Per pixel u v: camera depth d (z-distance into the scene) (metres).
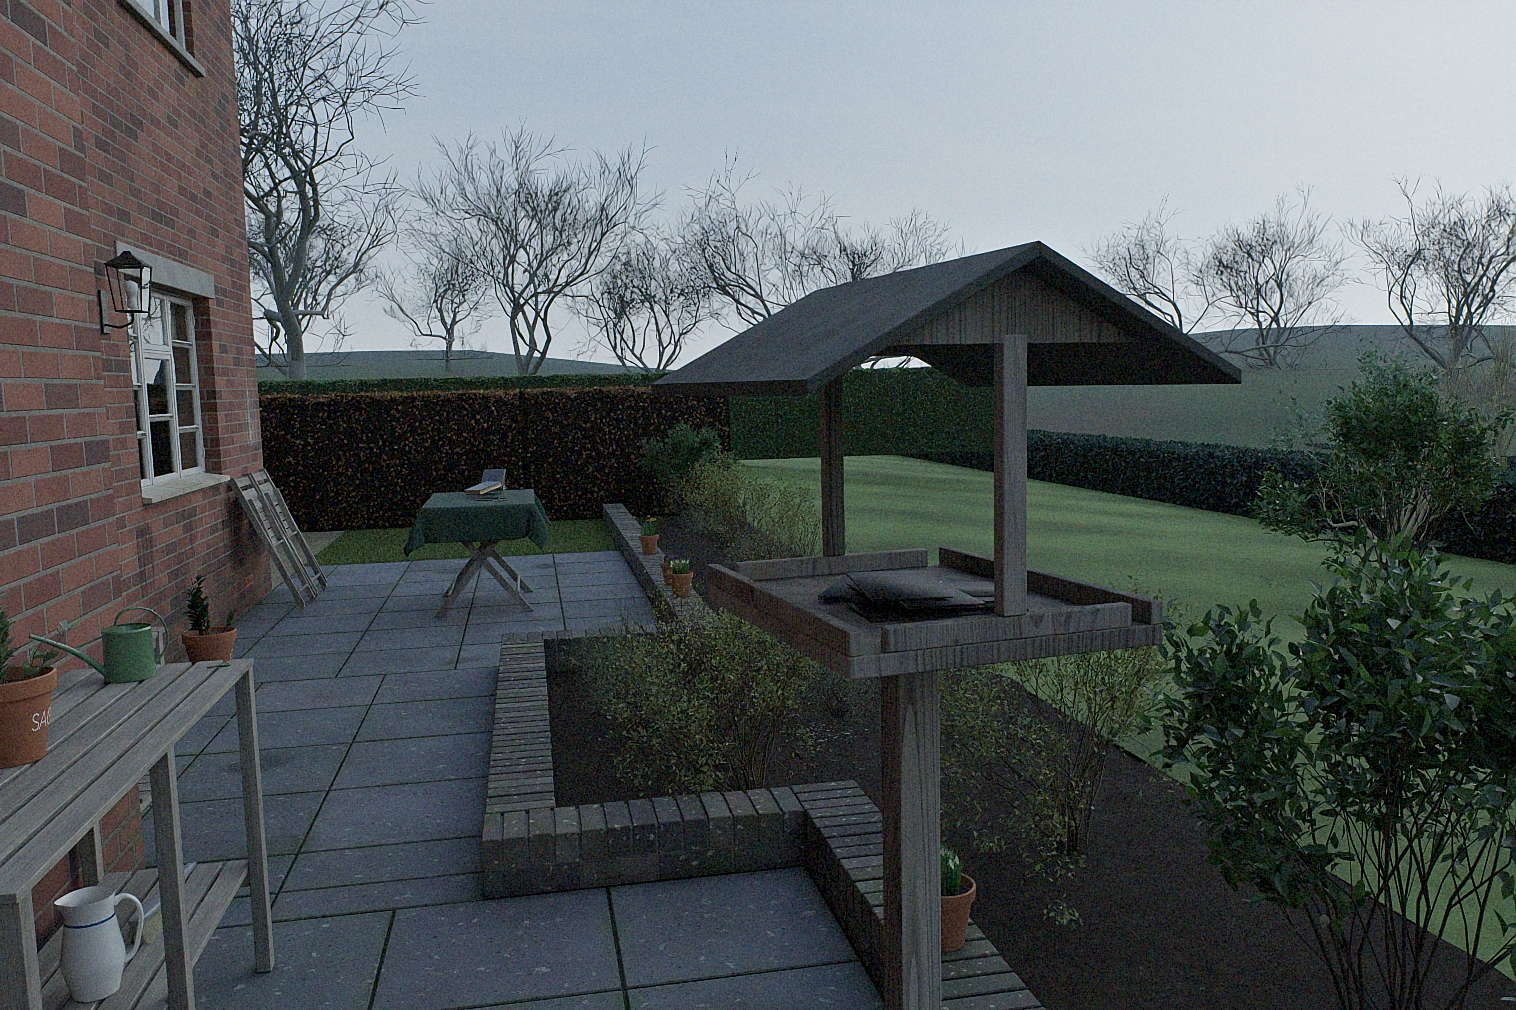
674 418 13.041
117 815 3.158
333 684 5.886
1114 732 3.484
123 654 2.696
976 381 1.468
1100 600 1.163
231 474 7.731
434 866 3.602
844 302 1.203
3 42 2.669
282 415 12.273
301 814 4.073
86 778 2.028
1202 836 3.696
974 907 3.239
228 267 7.904
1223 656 2.360
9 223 2.656
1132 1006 2.715
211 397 7.435
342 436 12.384
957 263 1.070
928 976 1.265
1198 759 2.590
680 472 12.519
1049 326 1.022
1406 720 2.052
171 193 6.677
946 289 0.971
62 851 1.717
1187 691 2.670
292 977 2.938
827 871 3.309
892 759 1.245
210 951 3.086
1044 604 1.202
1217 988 2.783
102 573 3.129
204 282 7.242
